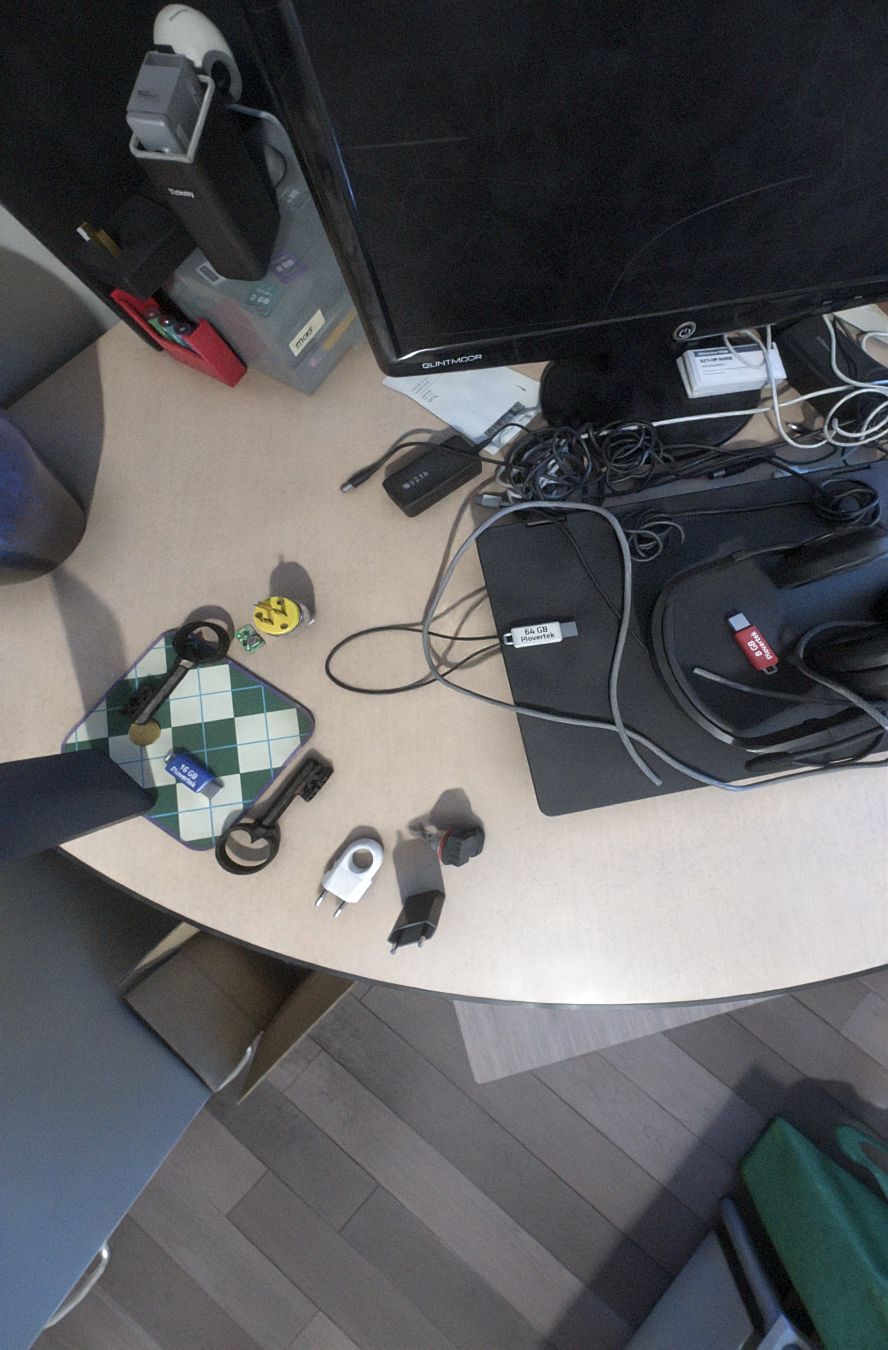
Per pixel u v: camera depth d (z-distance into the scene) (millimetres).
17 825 280
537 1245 946
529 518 424
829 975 361
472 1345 917
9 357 430
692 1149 976
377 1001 1020
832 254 320
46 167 312
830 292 351
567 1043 1006
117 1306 925
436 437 437
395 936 320
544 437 428
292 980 841
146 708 375
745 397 433
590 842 377
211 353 406
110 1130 530
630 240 280
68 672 398
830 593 362
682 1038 1011
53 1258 431
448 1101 988
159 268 333
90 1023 605
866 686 294
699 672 346
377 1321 923
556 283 300
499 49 187
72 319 444
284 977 834
